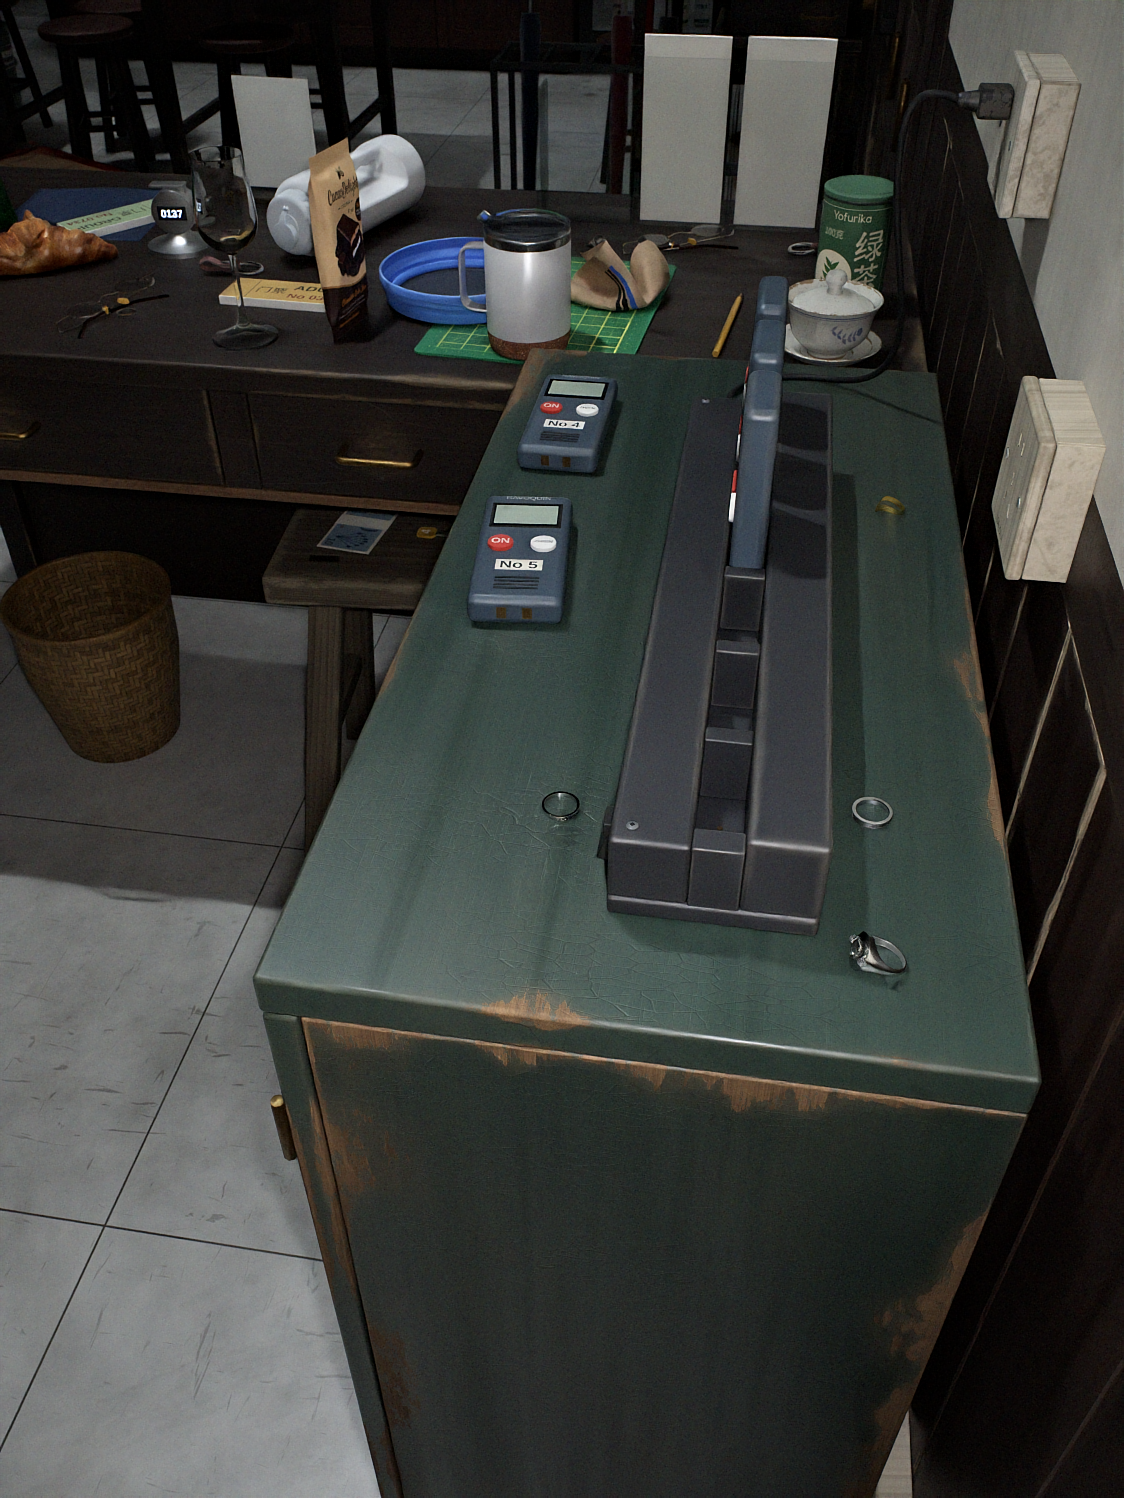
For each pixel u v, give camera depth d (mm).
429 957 588
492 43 5323
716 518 792
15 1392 1265
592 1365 774
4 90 4530
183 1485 1199
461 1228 693
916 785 677
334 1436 1232
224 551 2098
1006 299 987
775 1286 678
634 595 817
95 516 2095
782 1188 617
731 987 573
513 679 750
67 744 2031
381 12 4305
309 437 1316
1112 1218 538
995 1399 693
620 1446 845
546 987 574
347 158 1245
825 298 1214
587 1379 788
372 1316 781
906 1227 621
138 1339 1305
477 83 5281
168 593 1894
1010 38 1091
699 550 764
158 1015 1620
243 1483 1200
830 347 1222
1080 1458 548
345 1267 747
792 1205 625
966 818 657
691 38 1421
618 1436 835
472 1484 932
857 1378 729
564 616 799
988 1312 736
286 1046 610
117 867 1821
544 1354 775
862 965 570
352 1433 1234
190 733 2050
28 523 2117
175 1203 1420
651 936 597
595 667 758
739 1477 845
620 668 757
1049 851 697
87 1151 1471
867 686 743
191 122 4229
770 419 692
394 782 681
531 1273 713
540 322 1231
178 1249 1379
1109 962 577
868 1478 813
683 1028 556
